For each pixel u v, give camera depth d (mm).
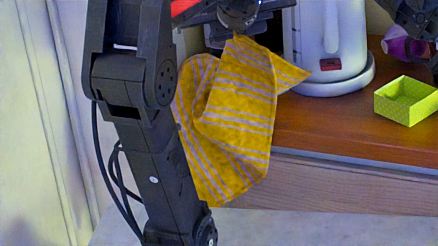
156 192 1095
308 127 1465
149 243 1161
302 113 1502
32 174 1537
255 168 1486
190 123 1506
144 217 1401
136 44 999
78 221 1684
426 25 1270
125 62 978
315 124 1471
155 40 960
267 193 1578
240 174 1516
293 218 1365
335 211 1538
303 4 1478
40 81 1514
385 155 1414
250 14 1270
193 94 1531
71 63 1559
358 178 1478
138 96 973
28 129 1510
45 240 1598
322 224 1346
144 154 1048
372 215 1353
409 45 1503
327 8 1413
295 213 1374
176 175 1082
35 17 1479
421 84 1480
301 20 1494
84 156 1646
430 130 1425
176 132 1067
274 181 1548
